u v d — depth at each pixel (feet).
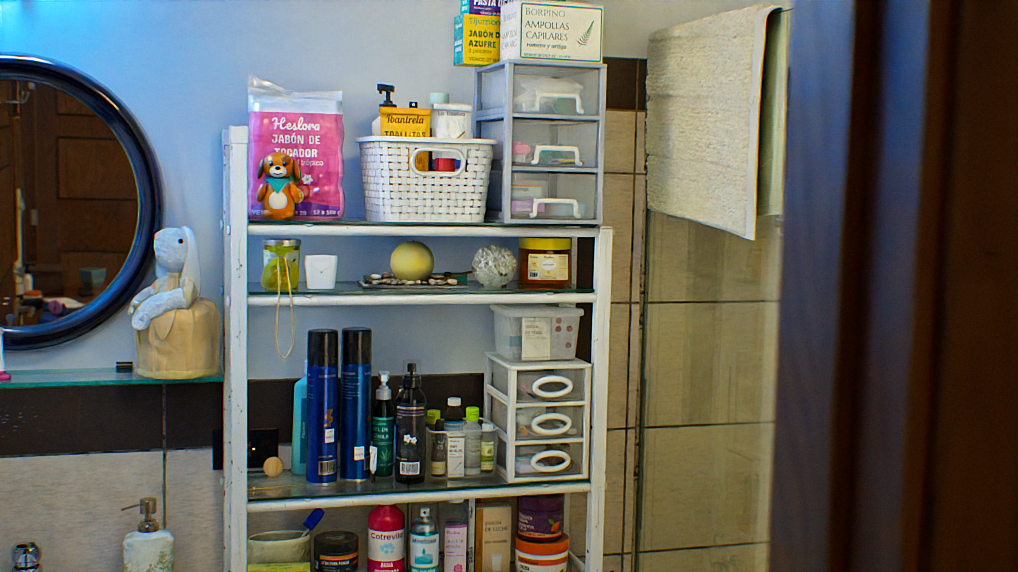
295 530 7.016
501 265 7.039
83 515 6.652
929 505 1.887
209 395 6.795
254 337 6.868
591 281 7.422
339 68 6.866
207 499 6.847
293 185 6.261
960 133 1.819
